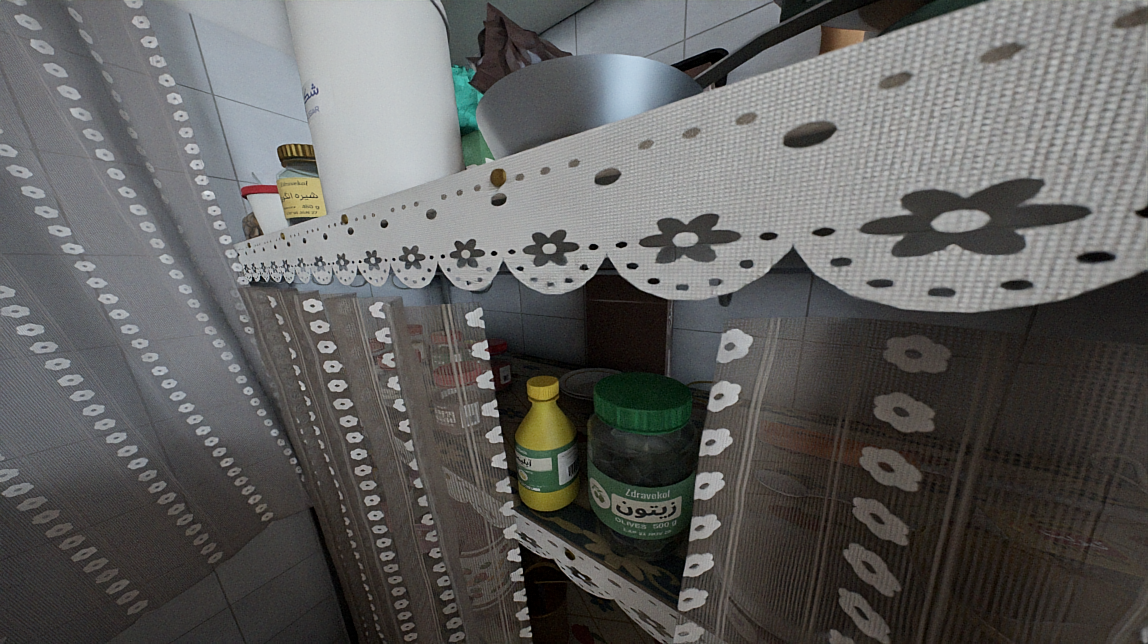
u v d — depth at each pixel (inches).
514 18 17.58
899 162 2.28
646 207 3.42
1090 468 10.54
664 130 3.15
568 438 8.96
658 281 16.59
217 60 18.43
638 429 6.81
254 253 14.52
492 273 5.11
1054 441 11.02
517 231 4.62
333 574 25.42
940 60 2.08
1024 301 2.07
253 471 17.98
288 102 21.18
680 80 5.17
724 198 2.98
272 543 22.96
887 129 2.28
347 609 26.62
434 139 9.53
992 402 3.02
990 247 10.88
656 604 6.71
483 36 6.31
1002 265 2.09
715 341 16.99
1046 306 10.48
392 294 28.26
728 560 4.97
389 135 8.72
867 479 10.22
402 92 8.72
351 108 8.36
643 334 17.81
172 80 14.48
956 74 2.06
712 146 2.94
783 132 2.63
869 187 2.40
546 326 24.09
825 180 2.54
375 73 8.34
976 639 3.12
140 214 13.78
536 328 24.77
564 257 21.61
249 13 19.49
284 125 21.14
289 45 21.14
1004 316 11.04
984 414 3.08
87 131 12.59
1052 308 10.41
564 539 8.22
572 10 17.11
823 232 11.09
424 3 8.99
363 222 7.44
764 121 2.68
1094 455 9.57
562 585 14.57
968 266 2.18
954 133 2.11
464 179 5.05
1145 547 7.64
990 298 2.15
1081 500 8.66
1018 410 11.34
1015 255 2.06
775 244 2.83
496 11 6.01
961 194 2.14
